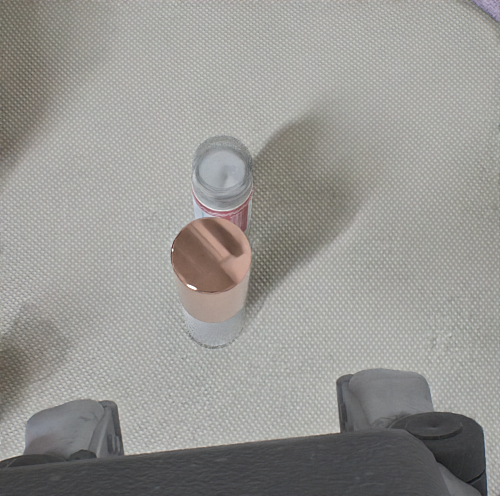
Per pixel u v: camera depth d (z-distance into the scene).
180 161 0.369
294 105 0.374
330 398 0.353
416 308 0.360
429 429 0.157
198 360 0.355
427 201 0.367
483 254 0.363
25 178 0.368
